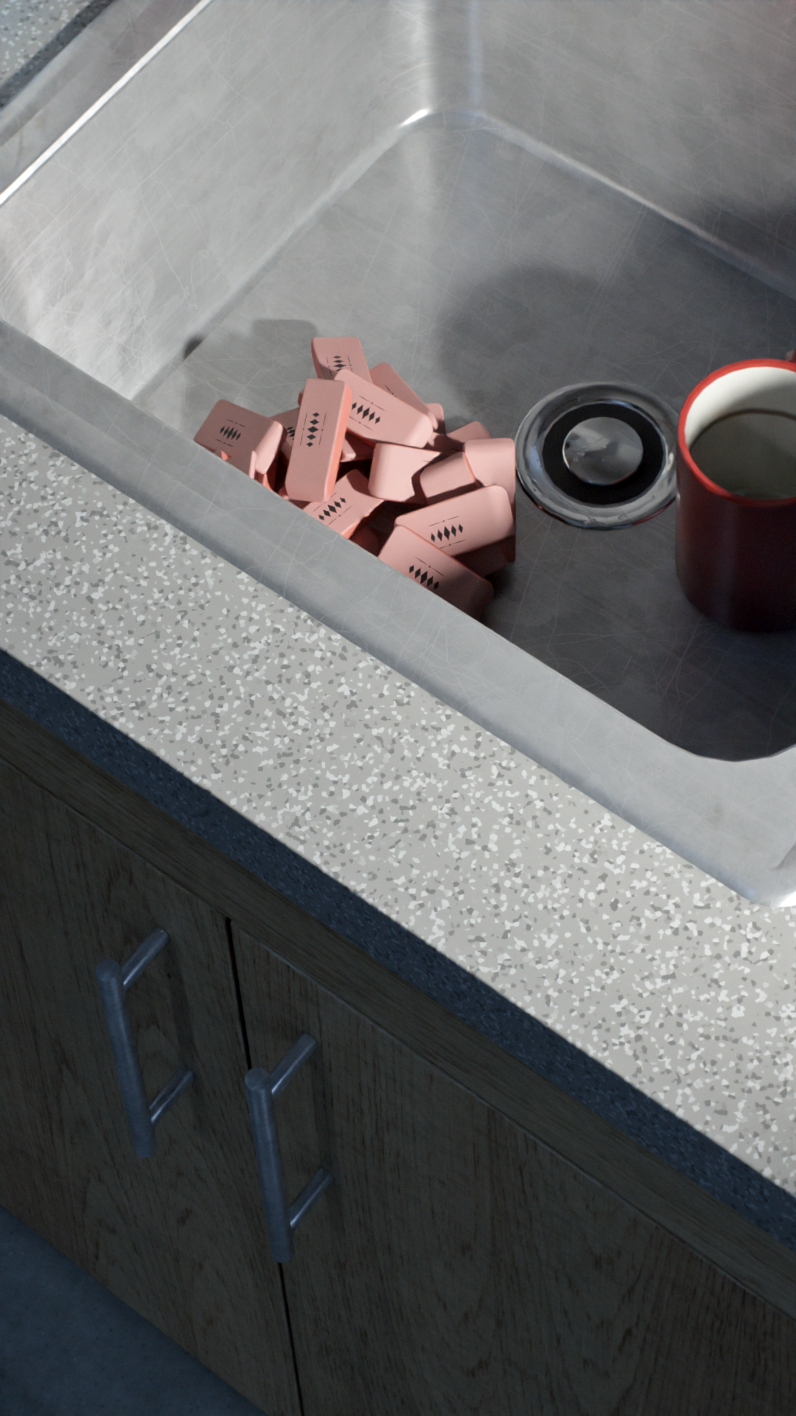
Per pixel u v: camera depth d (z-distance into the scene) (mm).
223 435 1580
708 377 1479
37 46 1518
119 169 1525
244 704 1299
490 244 1663
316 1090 1528
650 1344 1458
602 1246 1420
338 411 1540
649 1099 1191
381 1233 1597
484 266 1655
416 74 1696
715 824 1252
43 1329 2143
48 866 1570
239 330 1639
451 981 1240
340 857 1256
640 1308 1438
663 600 1529
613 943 1227
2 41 1522
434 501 1527
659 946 1225
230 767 1282
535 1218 1450
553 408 1597
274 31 1583
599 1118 1333
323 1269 1692
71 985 1663
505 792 1268
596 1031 1206
